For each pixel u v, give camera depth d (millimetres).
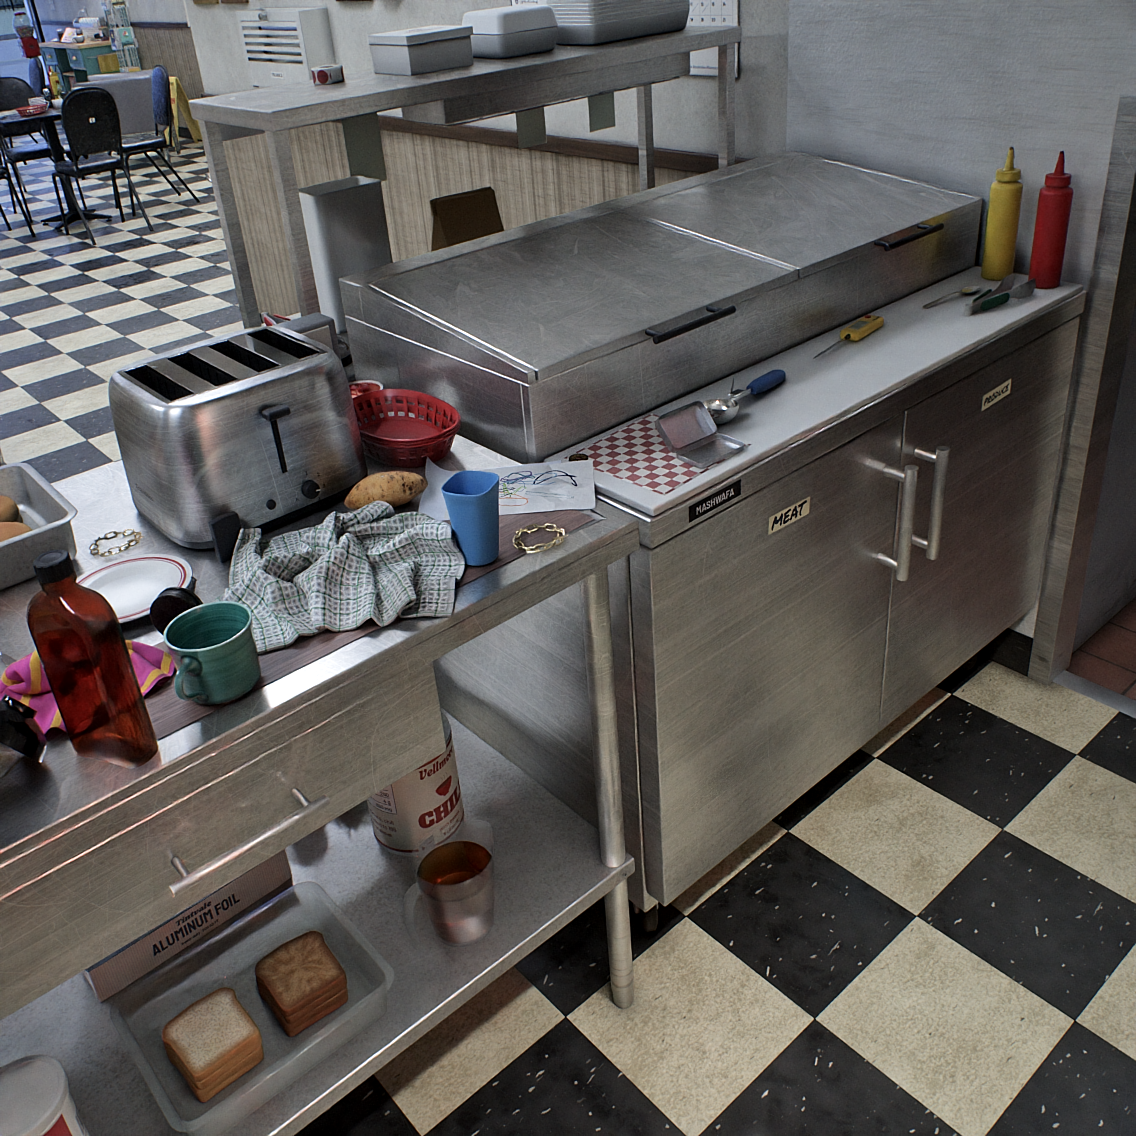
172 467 1371
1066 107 2023
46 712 1135
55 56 11646
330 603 1251
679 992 1879
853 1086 1705
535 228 2060
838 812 2219
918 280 2130
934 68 2193
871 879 2061
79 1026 1520
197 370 1522
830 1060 1746
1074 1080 1685
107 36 11666
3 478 1555
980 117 2156
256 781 1142
